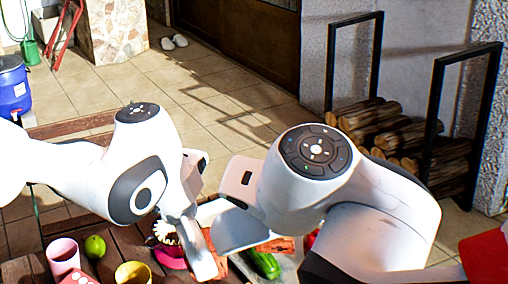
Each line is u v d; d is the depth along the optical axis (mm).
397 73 2303
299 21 2980
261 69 3519
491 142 1926
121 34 4147
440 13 2017
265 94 3289
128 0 4120
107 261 1162
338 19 2596
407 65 2238
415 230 470
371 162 501
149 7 5253
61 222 1710
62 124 1609
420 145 2090
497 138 1899
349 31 2541
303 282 489
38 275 1155
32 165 675
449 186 2029
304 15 2853
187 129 3026
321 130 510
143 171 653
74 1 4370
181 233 733
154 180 661
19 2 5002
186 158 753
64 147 730
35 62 4473
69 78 4066
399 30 2233
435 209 486
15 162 516
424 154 1872
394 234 466
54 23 4606
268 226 620
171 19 4864
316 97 2926
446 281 368
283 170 507
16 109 3156
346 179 479
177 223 752
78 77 4056
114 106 3468
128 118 685
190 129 3021
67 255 1132
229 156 2694
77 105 3574
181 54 4177
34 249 2254
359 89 2569
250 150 2716
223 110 3175
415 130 2062
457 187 2032
